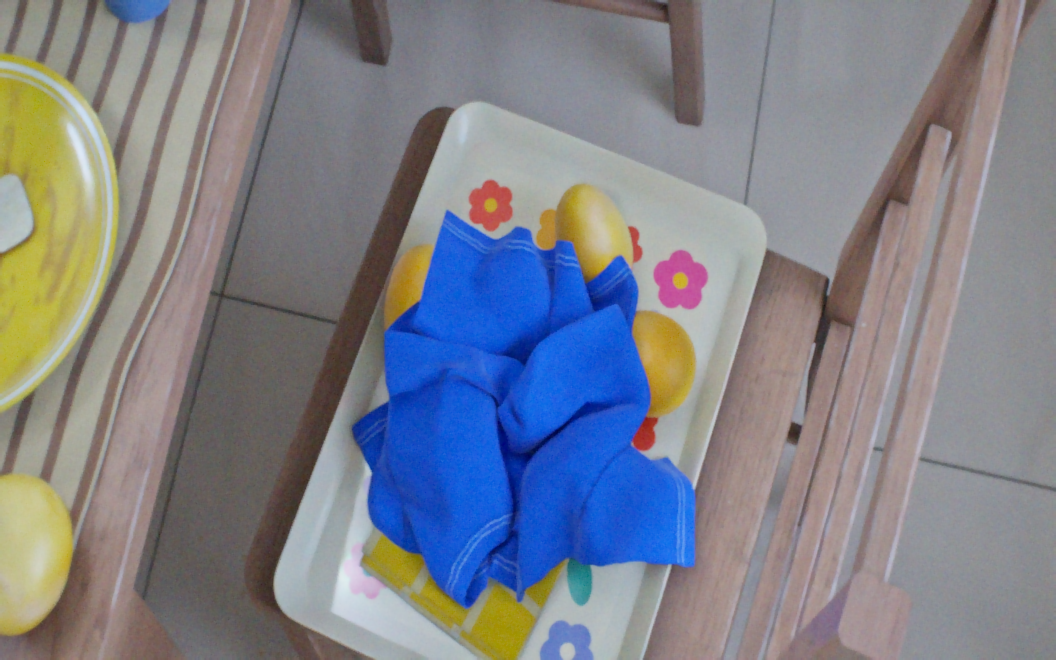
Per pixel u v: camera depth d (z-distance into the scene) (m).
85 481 0.960
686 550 1.231
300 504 1.272
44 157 1.035
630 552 1.217
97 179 1.020
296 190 1.885
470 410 1.215
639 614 1.226
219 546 1.731
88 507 0.957
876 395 0.979
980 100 0.882
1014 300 1.815
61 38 1.076
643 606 1.227
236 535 1.735
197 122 1.047
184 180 1.032
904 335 1.802
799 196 1.867
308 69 1.944
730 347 1.292
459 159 1.374
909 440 0.811
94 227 1.010
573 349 1.241
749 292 1.306
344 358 1.316
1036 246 1.839
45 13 1.084
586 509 1.192
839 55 1.935
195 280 1.010
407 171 1.376
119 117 1.052
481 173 1.370
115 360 0.986
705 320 1.316
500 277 1.263
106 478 0.964
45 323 0.990
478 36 1.954
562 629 1.227
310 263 1.850
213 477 1.760
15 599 0.883
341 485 1.273
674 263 1.335
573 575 1.242
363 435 1.278
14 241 1.012
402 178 1.374
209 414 1.786
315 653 1.360
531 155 1.374
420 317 1.233
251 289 1.840
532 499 1.206
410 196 1.368
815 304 1.323
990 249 1.839
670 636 1.227
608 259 1.269
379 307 1.309
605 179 1.362
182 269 1.013
